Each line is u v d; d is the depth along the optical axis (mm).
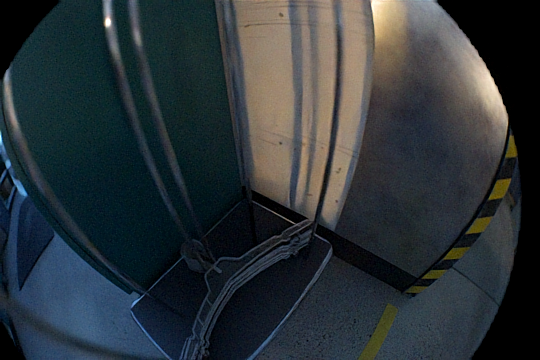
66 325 401
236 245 536
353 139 329
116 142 285
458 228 226
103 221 318
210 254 403
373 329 396
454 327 254
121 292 534
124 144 300
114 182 313
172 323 399
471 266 375
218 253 524
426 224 295
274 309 414
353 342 386
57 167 204
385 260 436
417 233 323
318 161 418
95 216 300
